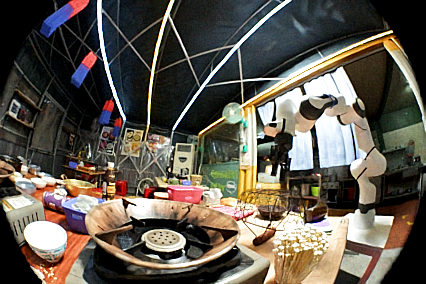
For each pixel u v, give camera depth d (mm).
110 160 3502
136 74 2073
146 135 4012
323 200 1611
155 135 4250
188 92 2951
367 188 241
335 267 79
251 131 2472
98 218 119
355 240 154
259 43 1362
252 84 2510
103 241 72
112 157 3559
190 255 156
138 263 60
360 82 833
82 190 403
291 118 403
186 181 2213
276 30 1052
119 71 1987
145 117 3876
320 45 952
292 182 2097
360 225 204
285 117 407
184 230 257
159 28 1176
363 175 288
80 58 1140
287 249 120
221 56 1846
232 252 143
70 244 94
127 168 4251
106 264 60
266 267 118
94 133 3267
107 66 1348
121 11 669
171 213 282
